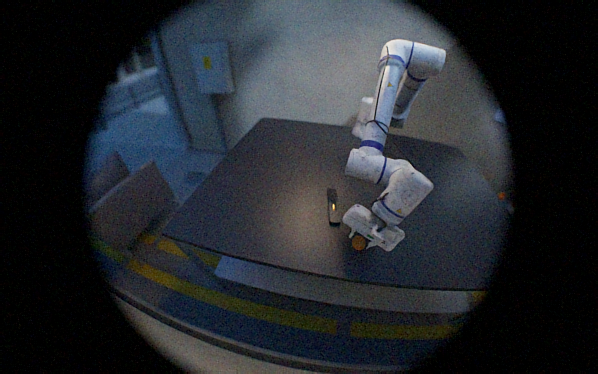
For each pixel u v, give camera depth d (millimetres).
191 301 1123
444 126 1712
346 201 819
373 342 976
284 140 1242
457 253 610
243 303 1154
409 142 1334
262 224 707
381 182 564
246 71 1741
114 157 1321
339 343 982
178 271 1279
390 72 594
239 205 777
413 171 424
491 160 1799
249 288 1239
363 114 1227
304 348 960
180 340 256
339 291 1050
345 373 317
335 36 1386
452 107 1552
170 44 1588
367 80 1601
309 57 1557
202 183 876
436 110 1624
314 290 1053
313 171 982
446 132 1750
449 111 1589
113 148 2756
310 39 1441
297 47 1509
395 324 1053
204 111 2161
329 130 1401
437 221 737
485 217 753
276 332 1028
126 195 1048
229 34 1491
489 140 1647
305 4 1236
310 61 1581
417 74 656
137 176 1117
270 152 1116
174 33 1501
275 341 986
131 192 1085
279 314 1115
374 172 552
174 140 2926
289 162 1039
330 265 589
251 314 1102
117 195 980
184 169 2289
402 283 536
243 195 824
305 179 928
